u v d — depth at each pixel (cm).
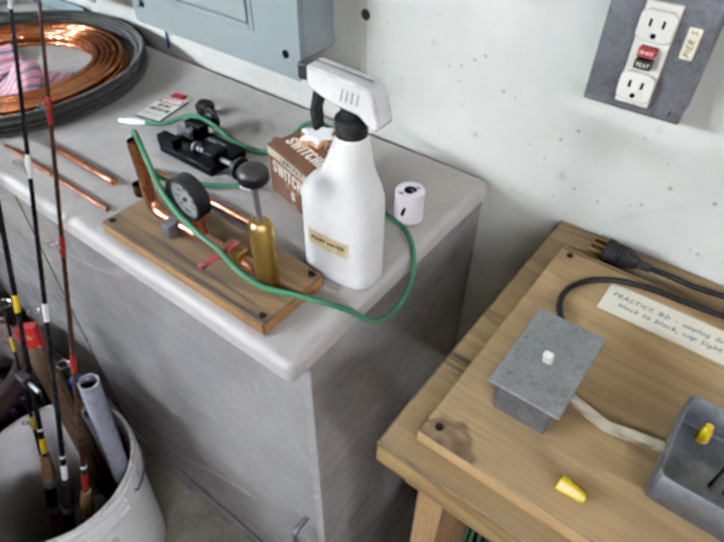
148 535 125.6
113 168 85.3
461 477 53.4
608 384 58.9
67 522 115.8
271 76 102.4
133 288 88.0
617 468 52.2
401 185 75.0
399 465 55.8
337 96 53.1
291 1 77.2
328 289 67.5
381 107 52.0
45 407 120.4
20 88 71.7
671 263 74.9
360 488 100.4
